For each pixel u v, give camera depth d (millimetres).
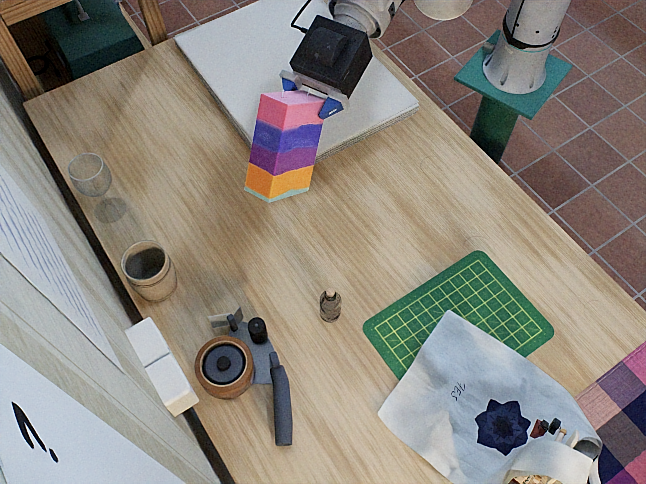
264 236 1209
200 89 1406
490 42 1575
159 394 806
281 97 842
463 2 900
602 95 2430
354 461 996
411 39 2586
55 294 447
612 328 1114
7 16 1273
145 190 1263
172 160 1303
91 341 491
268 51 1426
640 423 1027
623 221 2133
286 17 1485
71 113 1368
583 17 2659
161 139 1331
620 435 1017
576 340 1102
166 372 821
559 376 1068
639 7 2693
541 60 1425
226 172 1287
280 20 1479
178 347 1092
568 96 2427
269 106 832
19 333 289
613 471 988
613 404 1043
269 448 1005
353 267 1175
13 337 275
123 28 1564
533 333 1105
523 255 1190
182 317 1122
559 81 1506
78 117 1362
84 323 507
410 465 993
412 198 1256
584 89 2446
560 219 2136
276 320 1119
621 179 2224
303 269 1172
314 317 1123
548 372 1072
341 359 1082
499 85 1486
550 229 1220
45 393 268
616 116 2375
